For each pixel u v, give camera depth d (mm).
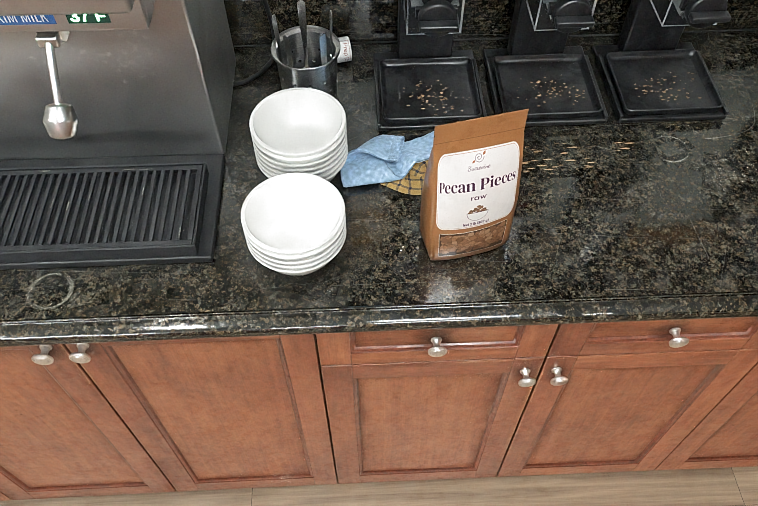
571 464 1618
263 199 1007
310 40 1180
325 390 1228
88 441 1385
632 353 1167
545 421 1392
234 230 1080
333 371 1169
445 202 938
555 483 1755
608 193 1123
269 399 1265
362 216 1096
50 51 768
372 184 1136
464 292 1012
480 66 1310
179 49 989
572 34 1359
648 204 1110
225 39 1212
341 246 990
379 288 1016
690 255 1050
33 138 1115
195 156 1154
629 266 1039
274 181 1007
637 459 1613
